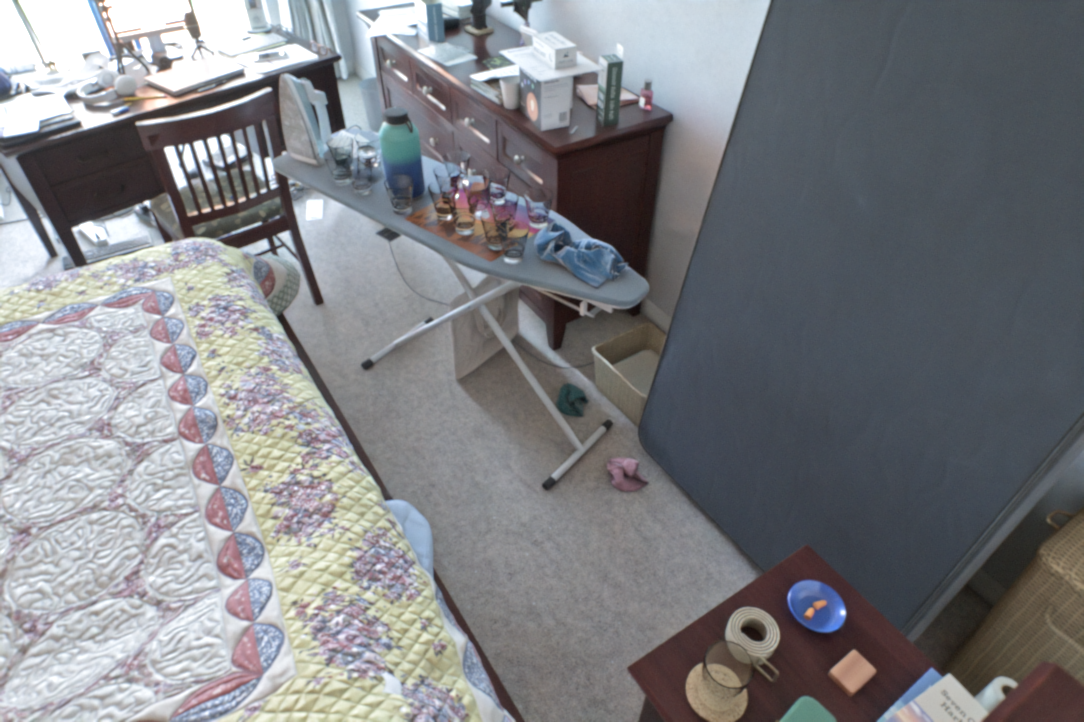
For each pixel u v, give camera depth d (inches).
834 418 65.32
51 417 54.32
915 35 50.93
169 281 67.91
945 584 60.00
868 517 64.92
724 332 74.36
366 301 117.37
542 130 86.77
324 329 111.88
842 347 62.67
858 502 65.43
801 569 51.61
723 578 79.66
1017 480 52.79
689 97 88.54
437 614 44.60
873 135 55.42
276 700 35.70
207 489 49.50
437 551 82.01
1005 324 50.73
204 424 54.05
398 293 119.07
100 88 109.18
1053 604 56.62
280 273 84.62
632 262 106.97
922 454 58.77
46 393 56.52
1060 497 66.51
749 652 45.51
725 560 81.38
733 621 47.10
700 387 79.66
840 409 64.51
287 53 120.71
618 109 87.07
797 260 64.36
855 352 61.69
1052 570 55.24
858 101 55.74
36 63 146.80
